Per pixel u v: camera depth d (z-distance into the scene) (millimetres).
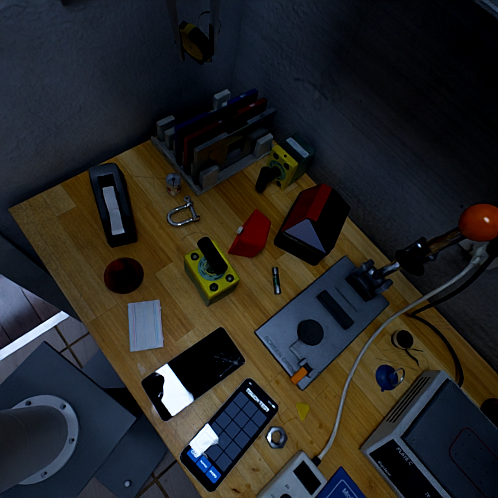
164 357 558
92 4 456
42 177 638
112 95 597
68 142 614
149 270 613
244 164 732
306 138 704
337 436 553
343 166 667
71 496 504
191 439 517
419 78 459
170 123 690
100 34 495
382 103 524
